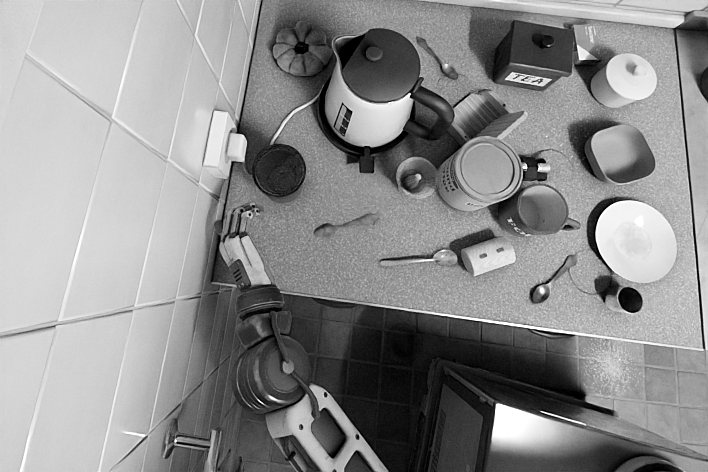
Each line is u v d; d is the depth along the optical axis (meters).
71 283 0.358
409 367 1.589
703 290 0.824
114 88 0.388
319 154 0.893
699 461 0.971
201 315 0.802
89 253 0.380
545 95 0.927
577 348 1.607
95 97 0.359
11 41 0.261
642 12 0.945
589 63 0.940
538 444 0.983
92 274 0.390
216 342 0.966
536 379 1.578
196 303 0.755
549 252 0.843
